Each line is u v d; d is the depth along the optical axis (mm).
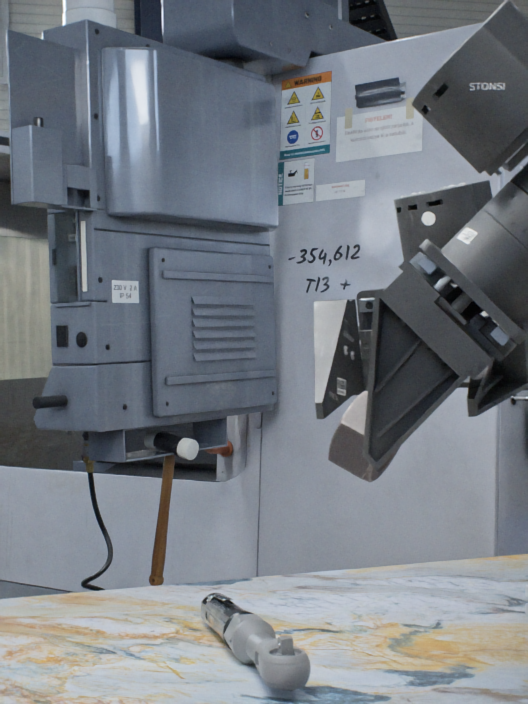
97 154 1904
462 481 2121
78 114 1892
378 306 567
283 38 2304
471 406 646
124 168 1917
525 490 2205
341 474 2284
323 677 900
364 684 880
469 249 579
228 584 1248
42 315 5584
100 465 3306
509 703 826
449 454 2141
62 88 1862
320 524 2306
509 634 1013
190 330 2071
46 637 1044
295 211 2399
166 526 2109
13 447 4058
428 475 2165
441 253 557
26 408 4113
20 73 1784
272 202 2211
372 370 577
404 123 2251
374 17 3837
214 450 2469
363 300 761
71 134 1878
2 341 5533
